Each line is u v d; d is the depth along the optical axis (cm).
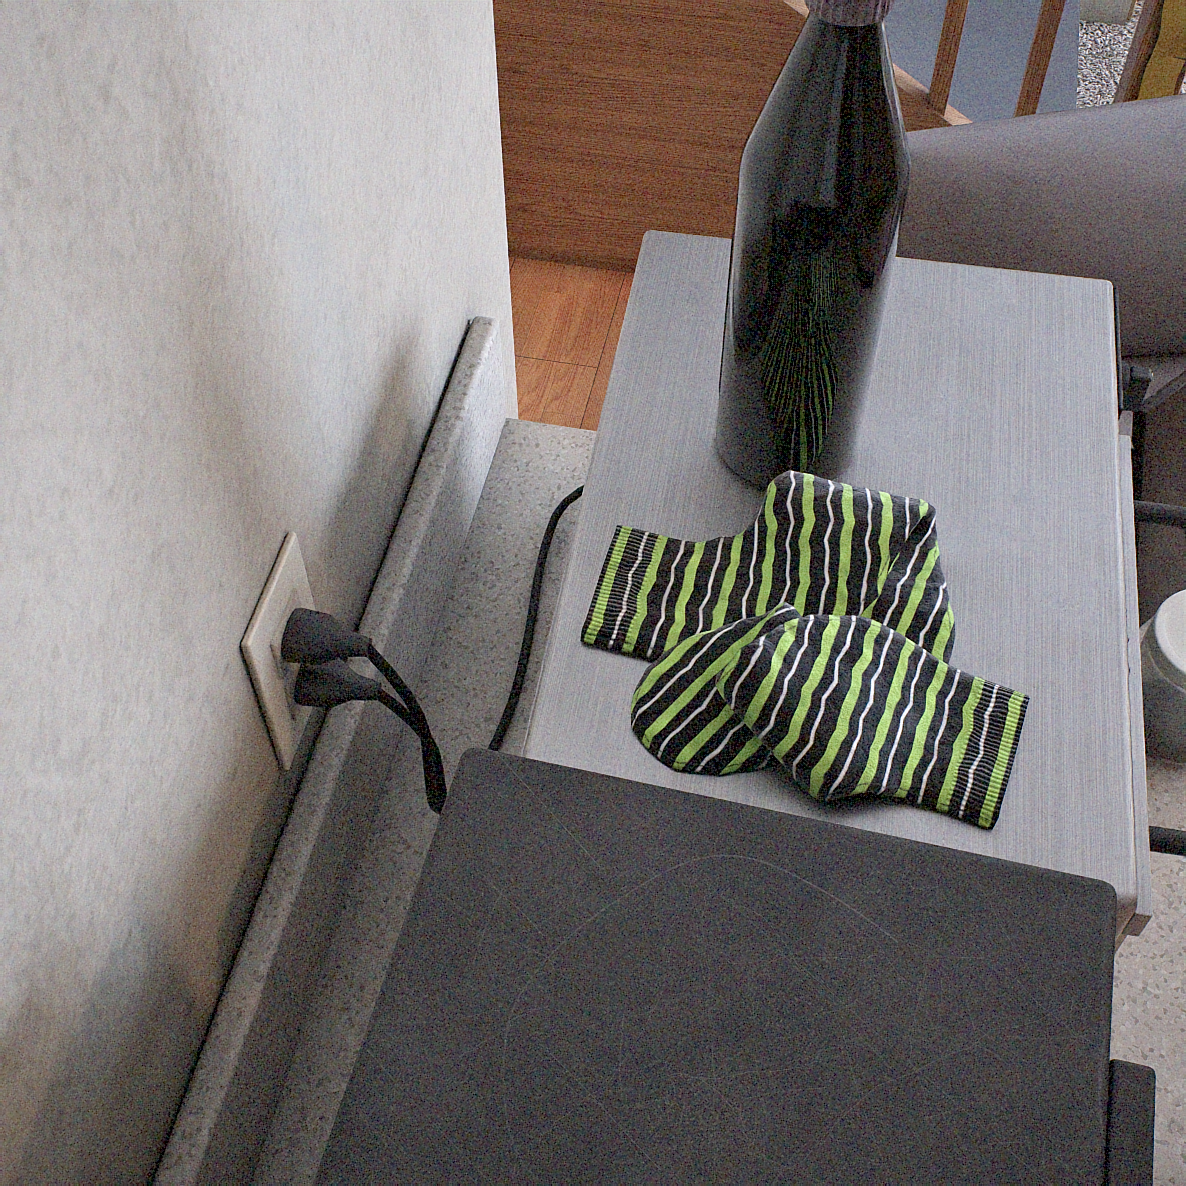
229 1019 74.4
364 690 77.5
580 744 69.8
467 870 55.0
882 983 52.4
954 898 54.3
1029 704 70.9
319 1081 82.7
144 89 52.4
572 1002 52.1
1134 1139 49.8
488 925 53.8
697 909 54.1
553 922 53.8
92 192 50.0
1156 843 69.4
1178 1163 79.8
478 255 103.7
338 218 74.3
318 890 82.7
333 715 84.8
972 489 78.8
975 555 76.2
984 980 52.4
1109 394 82.8
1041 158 162.6
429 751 79.7
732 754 68.6
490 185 103.8
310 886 81.0
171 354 58.1
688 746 68.9
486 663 99.0
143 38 51.8
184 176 56.7
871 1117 49.7
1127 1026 84.2
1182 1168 79.7
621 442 80.9
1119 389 83.6
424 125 86.1
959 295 87.5
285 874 79.1
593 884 54.7
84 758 56.4
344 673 77.7
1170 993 85.3
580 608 74.4
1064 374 83.7
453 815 56.4
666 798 56.7
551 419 236.8
